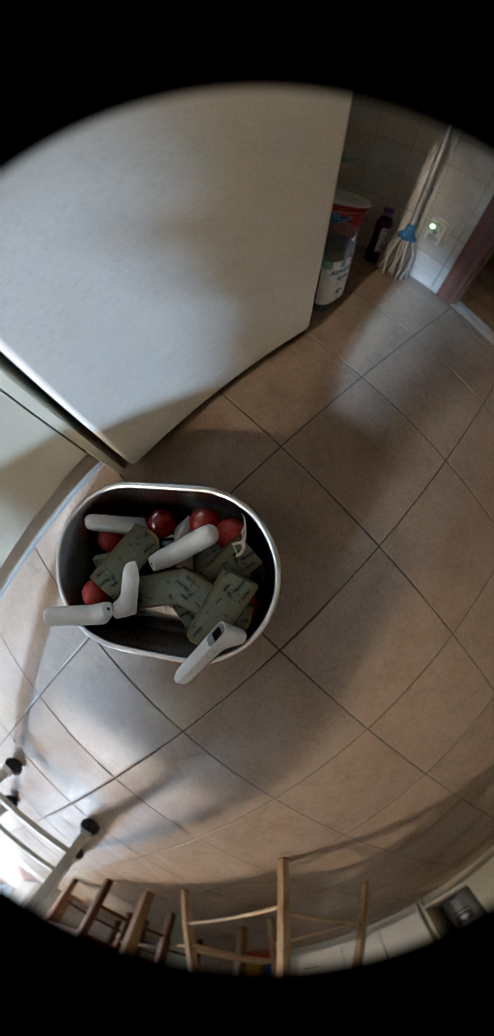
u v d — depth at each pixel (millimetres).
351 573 620
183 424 664
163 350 385
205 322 395
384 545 628
